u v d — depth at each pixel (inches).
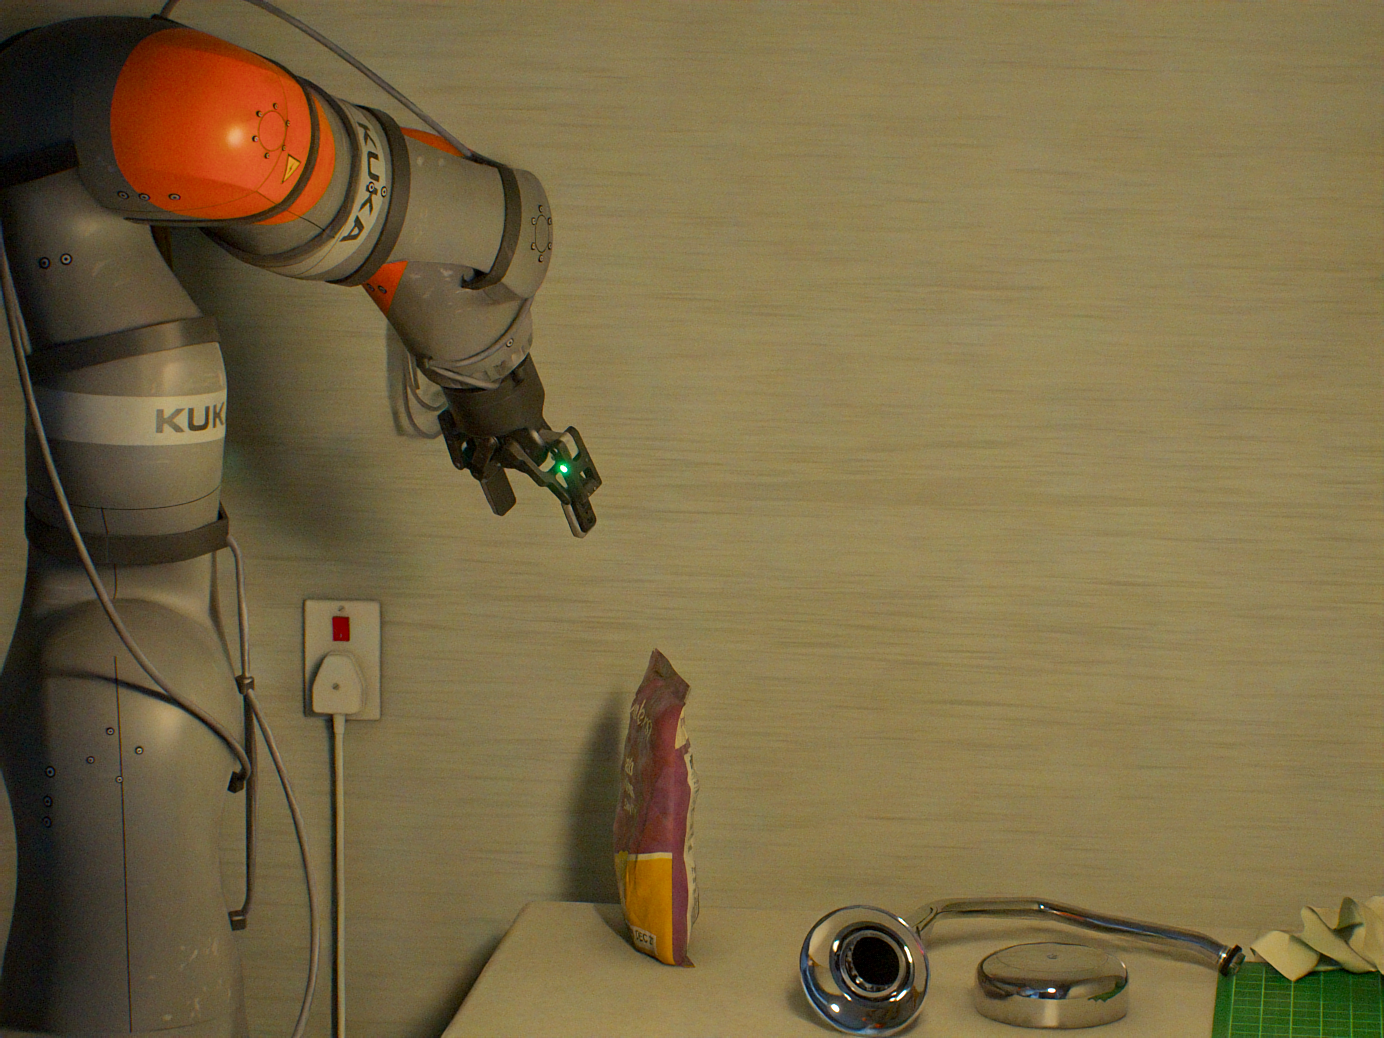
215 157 105.59
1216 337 149.44
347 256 115.19
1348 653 151.17
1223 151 148.18
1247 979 139.91
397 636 154.06
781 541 152.17
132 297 107.76
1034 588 151.70
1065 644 151.99
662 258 150.60
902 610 152.27
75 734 107.00
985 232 149.43
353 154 113.20
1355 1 146.81
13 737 108.17
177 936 109.29
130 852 107.67
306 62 150.37
